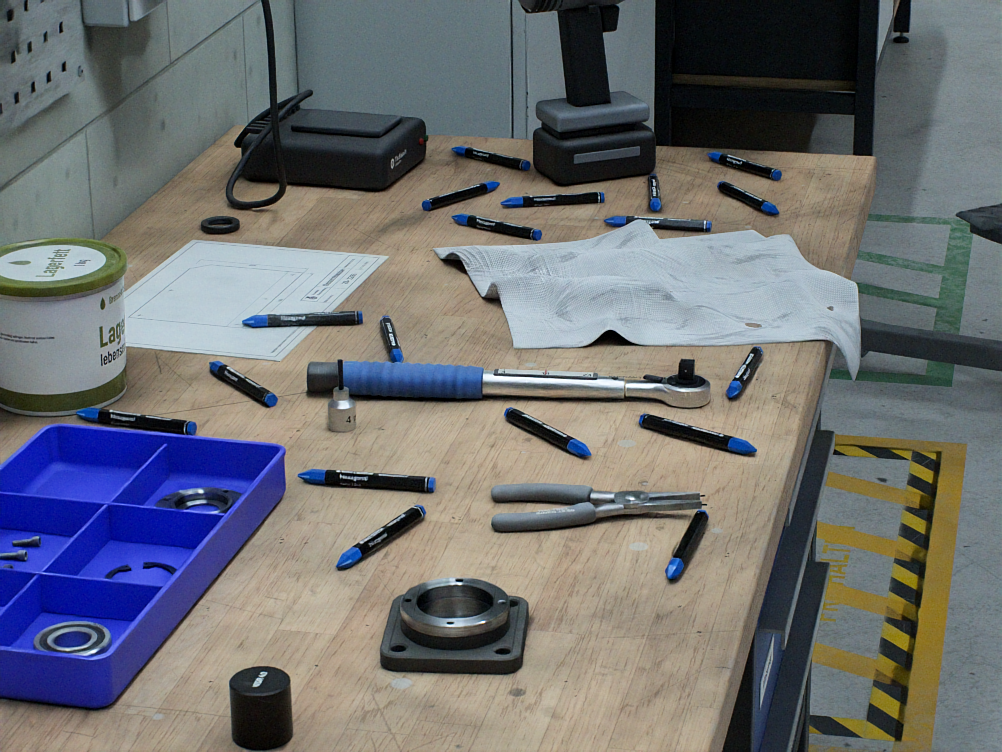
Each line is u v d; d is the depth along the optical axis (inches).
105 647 64.93
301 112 108.92
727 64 225.20
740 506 74.31
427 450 78.58
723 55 224.98
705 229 98.72
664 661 65.24
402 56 122.04
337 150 104.14
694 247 94.31
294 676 64.72
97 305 80.80
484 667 64.61
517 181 105.59
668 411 81.36
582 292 89.47
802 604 107.14
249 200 103.55
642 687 63.93
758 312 89.32
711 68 225.66
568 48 103.78
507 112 121.91
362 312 90.60
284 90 121.83
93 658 62.48
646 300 89.29
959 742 129.66
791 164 107.42
